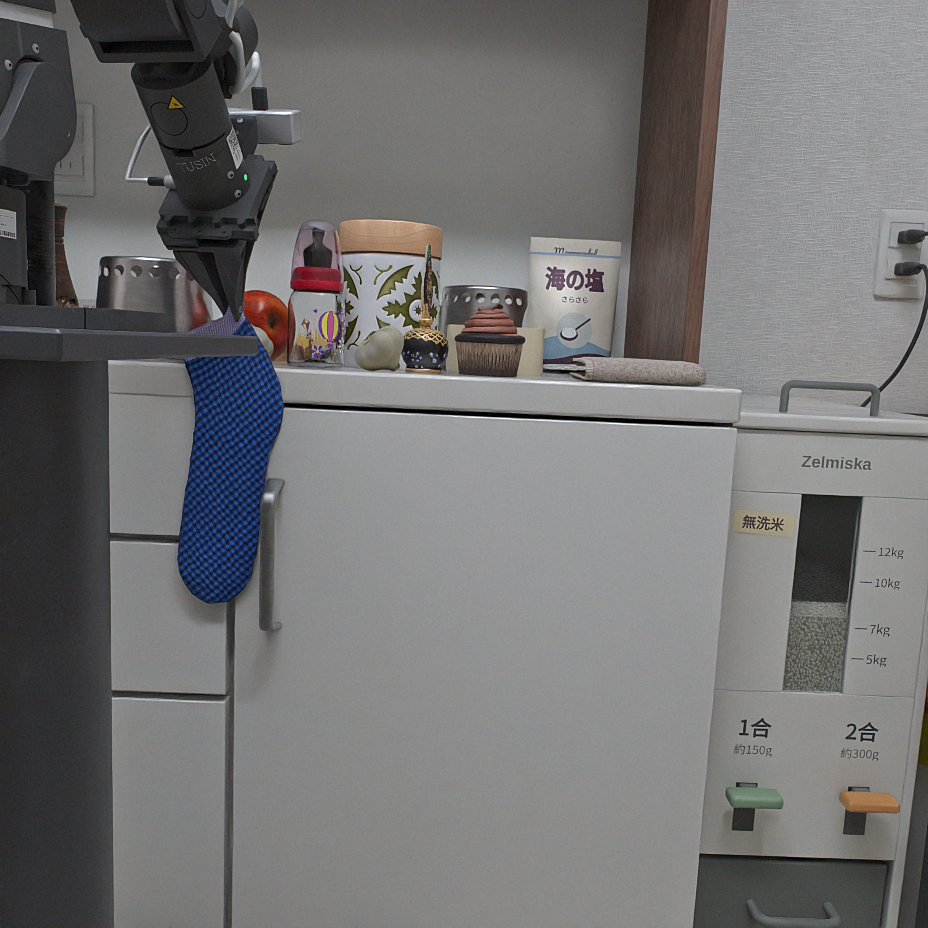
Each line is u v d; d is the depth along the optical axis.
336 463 0.780
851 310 1.262
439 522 0.788
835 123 1.225
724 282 1.254
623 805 0.828
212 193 0.686
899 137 1.229
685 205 0.933
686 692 0.814
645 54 1.181
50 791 0.453
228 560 0.778
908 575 0.872
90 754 0.477
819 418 0.846
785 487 0.858
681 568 0.797
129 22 0.576
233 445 0.766
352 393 0.770
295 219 1.211
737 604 0.874
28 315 0.418
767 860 0.918
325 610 0.798
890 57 1.214
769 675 0.885
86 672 0.468
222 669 0.805
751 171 1.233
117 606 0.795
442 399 0.772
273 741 0.815
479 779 0.823
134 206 1.205
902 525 0.865
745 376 1.273
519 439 0.779
